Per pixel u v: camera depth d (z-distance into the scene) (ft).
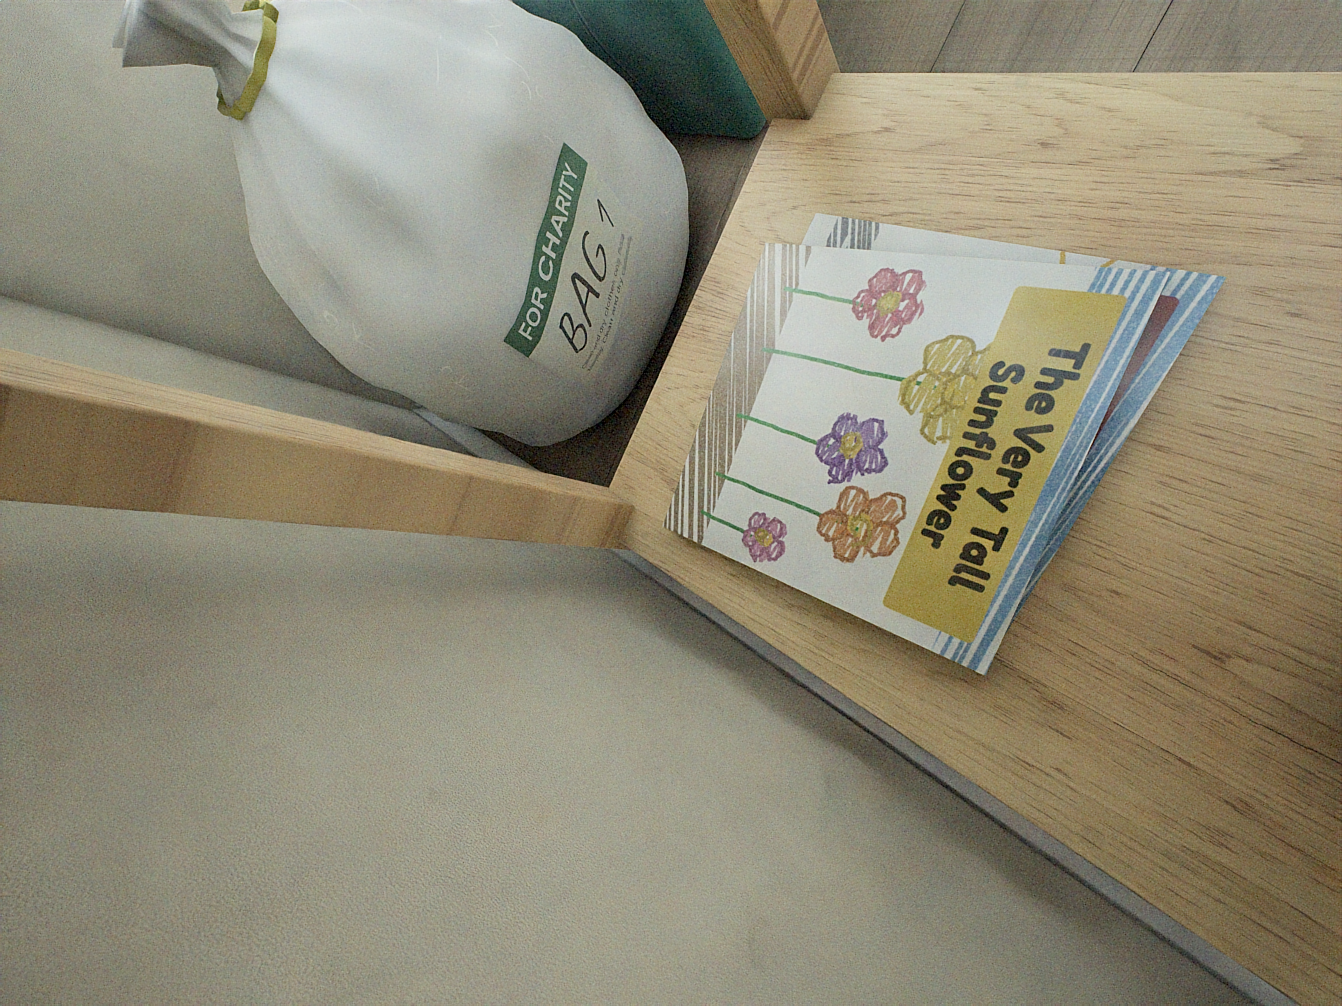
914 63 1.857
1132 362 0.922
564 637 1.218
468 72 1.367
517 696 0.934
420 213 1.397
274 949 0.454
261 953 0.448
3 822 0.454
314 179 1.350
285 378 2.342
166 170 1.860
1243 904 0.809
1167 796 0.865
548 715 0.922
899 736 1.475
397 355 1.583
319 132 1.299
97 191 1.769
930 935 0.827
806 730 1.320
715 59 1.855
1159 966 1.027
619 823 0.761
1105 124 0.997
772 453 1.242
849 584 1.119
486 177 1.439
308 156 1.335
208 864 0.491
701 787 0.922
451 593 1.178
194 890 0.468
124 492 0.680
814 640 1.202
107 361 1.582
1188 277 0.894
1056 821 0.939
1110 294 0.925
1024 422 0.976
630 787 0.842
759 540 1.239
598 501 1.388
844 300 1.183
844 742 1.352
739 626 1.770
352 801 0.612
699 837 0.805
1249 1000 1.049
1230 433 0.866
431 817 0.638
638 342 2.076
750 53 1.204
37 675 0.588
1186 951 1.103
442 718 0.802
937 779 1.376
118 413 0.643
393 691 0.810
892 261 1.135
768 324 1.280
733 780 0.983
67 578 0.736
